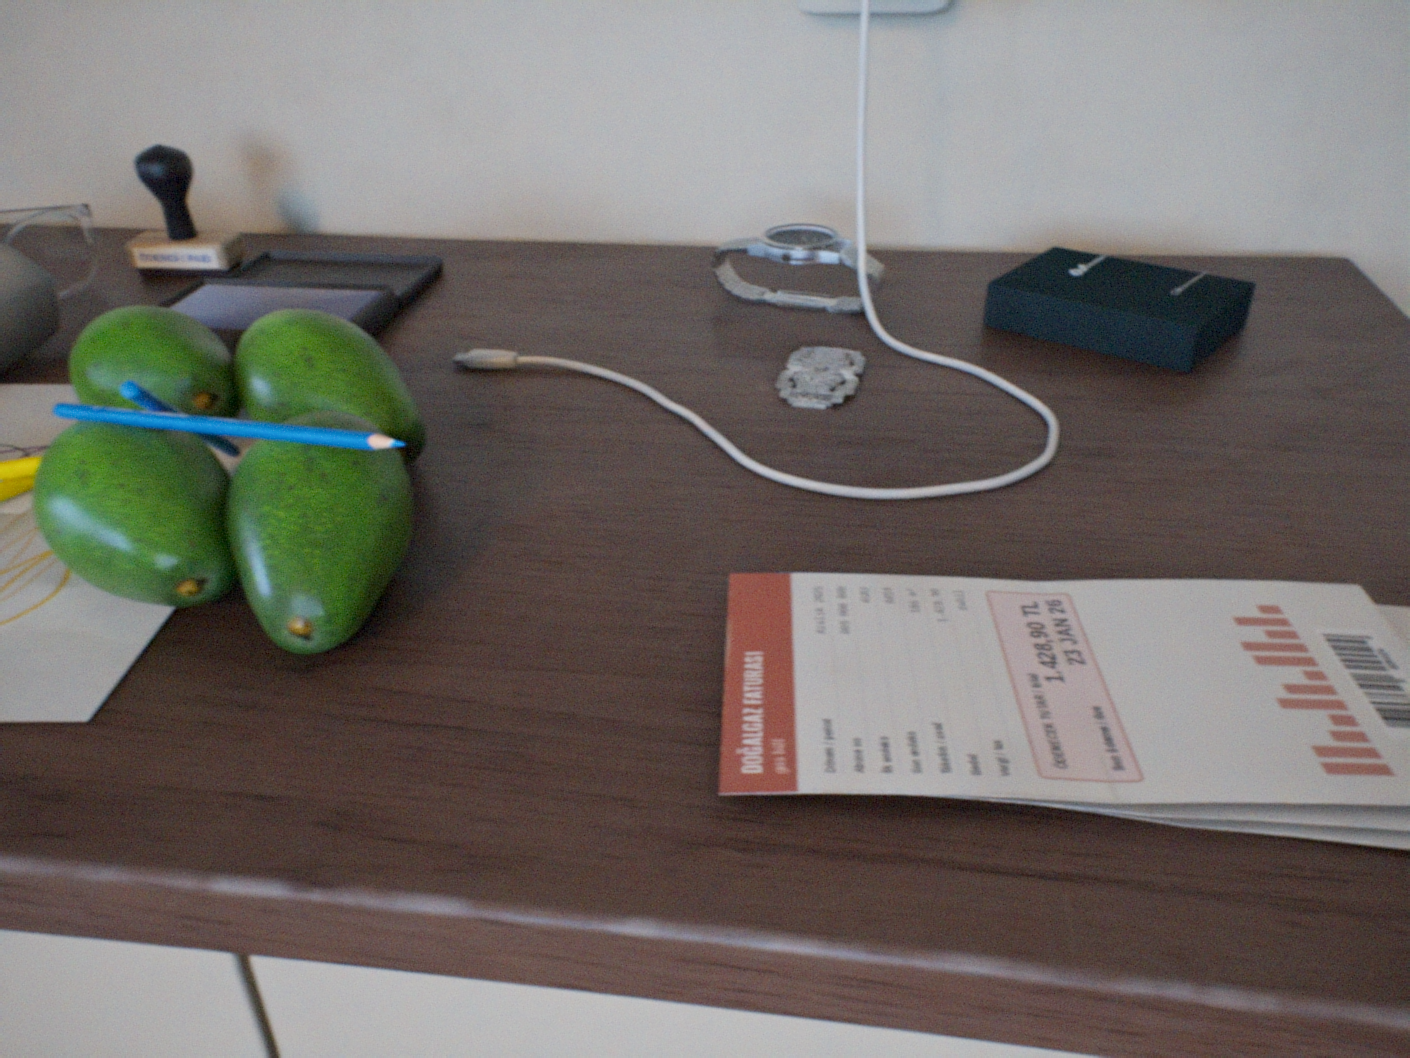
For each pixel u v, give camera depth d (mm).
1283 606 360
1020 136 674
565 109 705
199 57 724
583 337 586
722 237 731
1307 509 424
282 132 740
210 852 292
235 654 363
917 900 273
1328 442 468
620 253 703
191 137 751
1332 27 624
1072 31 642
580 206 735
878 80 670
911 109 675
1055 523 419
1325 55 631
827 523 423
